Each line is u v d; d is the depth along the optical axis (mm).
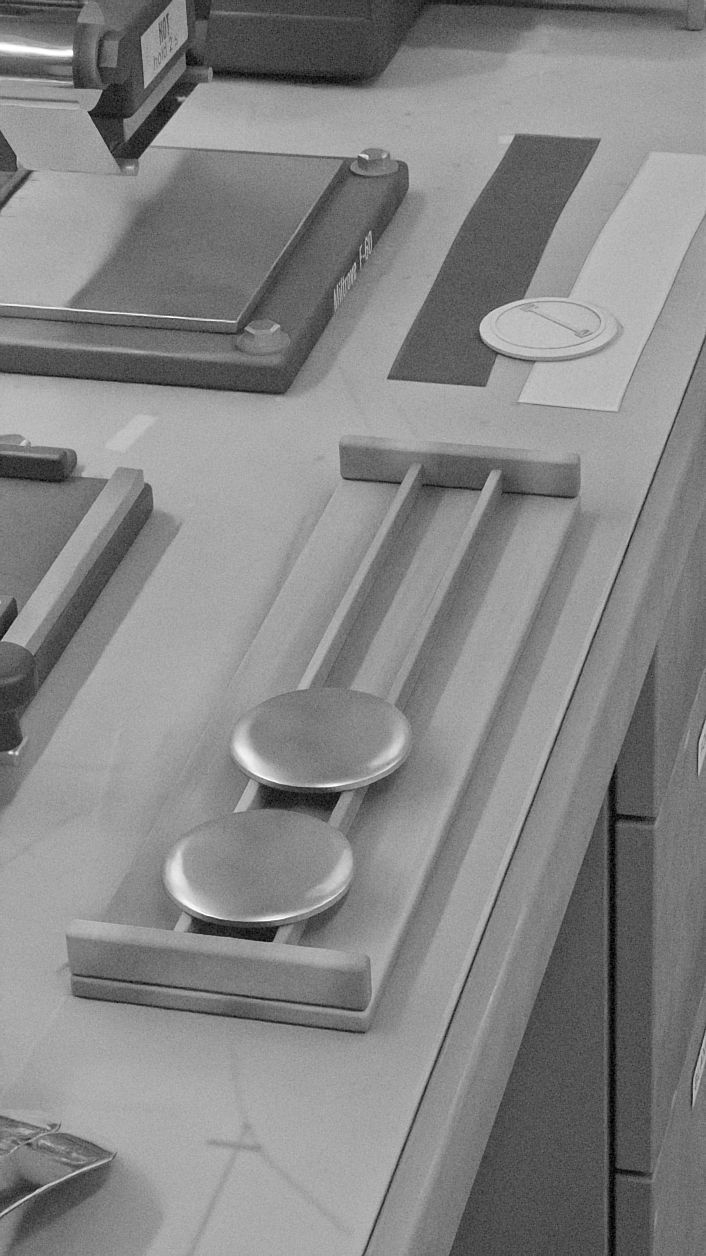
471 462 1180
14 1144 857
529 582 1126
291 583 1132
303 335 1293
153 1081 908
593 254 1382
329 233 1374
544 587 1128
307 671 1061
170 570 1160
